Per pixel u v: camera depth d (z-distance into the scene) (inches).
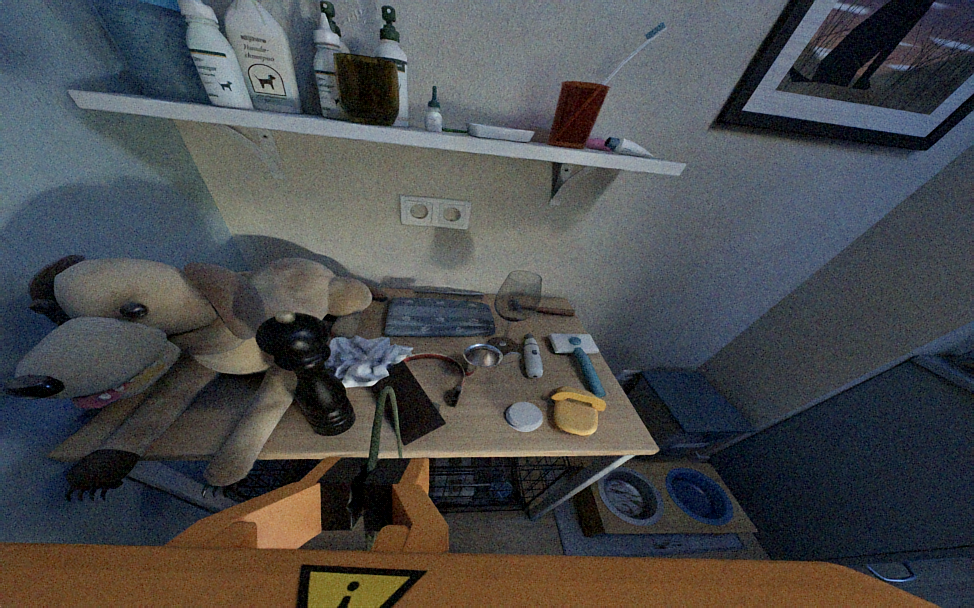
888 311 28.76
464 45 18.79
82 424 16.96
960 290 24.86
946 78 21.01
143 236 19.50
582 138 23.05
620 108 21.71
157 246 20.51
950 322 25.22
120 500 19.42
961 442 25.04
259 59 16.34
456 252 30.16
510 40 18.73
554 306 33.30
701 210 28.08
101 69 16.47
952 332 25.26
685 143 23.69
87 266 10.65
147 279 11.03
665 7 18.00
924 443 26.91
